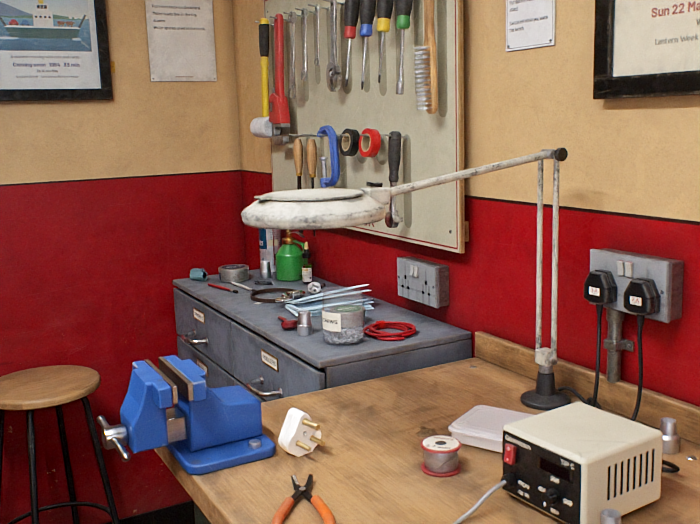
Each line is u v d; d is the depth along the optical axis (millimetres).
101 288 2402
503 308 1469
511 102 1387
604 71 1167
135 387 1080
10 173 2234
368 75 1742
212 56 2466
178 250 2503
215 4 2452
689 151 1081
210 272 2565
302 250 2220
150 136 2410
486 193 1475
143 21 2354
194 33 2429
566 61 1262
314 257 2157
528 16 1321
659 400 1148
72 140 2302
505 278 1454
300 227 940
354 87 1802
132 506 2545
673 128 1099
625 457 887
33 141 2252
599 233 1241
